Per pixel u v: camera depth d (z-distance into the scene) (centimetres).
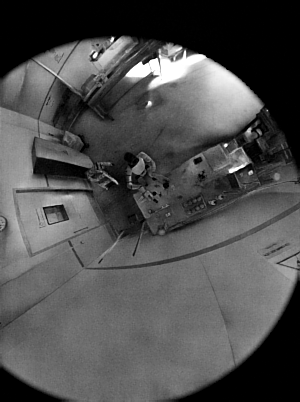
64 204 178.7
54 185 160.4
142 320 25.7
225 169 51.3
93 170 161.6
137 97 106.4
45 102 107.5
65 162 148.2
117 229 264.5
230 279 17.4
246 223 28.4
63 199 180.8
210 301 17.1
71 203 195.8
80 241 161.3
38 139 101.3
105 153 211.8
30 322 32.0
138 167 89.1
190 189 82.2
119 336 21.0
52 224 141.1
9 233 70.8
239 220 35.6
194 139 99.2
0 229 60.7
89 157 243.8
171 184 92.8
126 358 11.3
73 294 69.2
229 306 10.6
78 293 68.7
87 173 172.4
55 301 62.7
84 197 239.9
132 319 28.0
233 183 47.2
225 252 29.4
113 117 159.3
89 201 250.2
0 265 49.0
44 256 101.7
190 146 109.3
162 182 91.9
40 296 70.8
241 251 21.4
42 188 134.4
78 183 226.1
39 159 103.0
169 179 83.5
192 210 82.5
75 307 48.5
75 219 188.6
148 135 142.2
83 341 20.3
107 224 253.7
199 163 66.7
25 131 109.8
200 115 69.0
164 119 109.7
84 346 17.7
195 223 85.4
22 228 88.3
